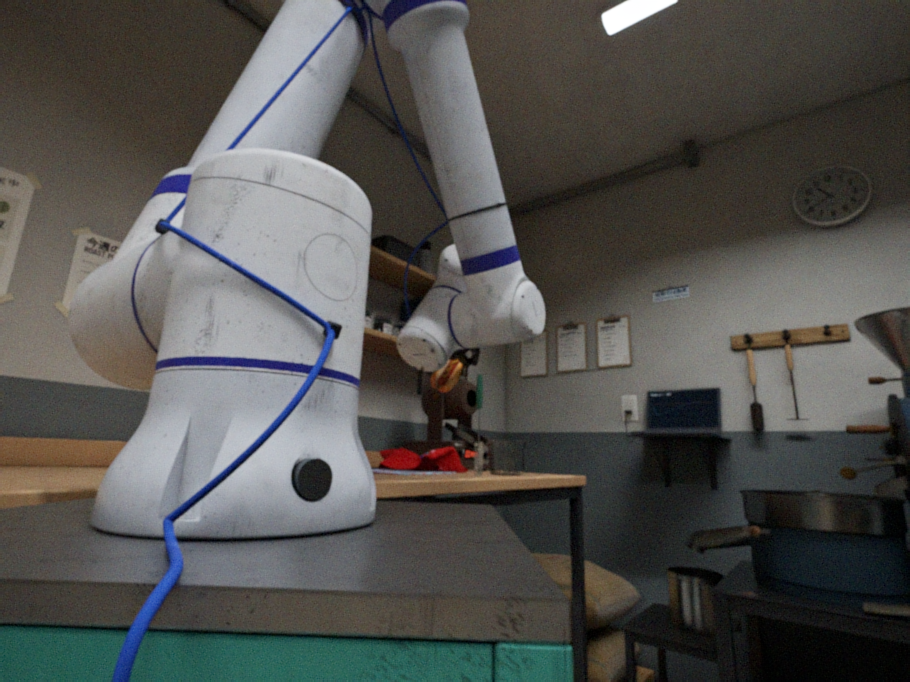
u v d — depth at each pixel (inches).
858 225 73.80
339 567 8.98
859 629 46.74
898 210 71.24
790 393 74.55
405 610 7.37
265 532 11.52
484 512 18.89
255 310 13.32
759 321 79.16
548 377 100.41
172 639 7.33
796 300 76.64
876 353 69.35
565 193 107.44
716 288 84.22
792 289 77.29
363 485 14.12
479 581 8.30
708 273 85.55
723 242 85.11
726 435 78.60
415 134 90.31
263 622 7.33
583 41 69.13
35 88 45.25
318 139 25.35
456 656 7.26
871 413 68.31
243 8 63.41
